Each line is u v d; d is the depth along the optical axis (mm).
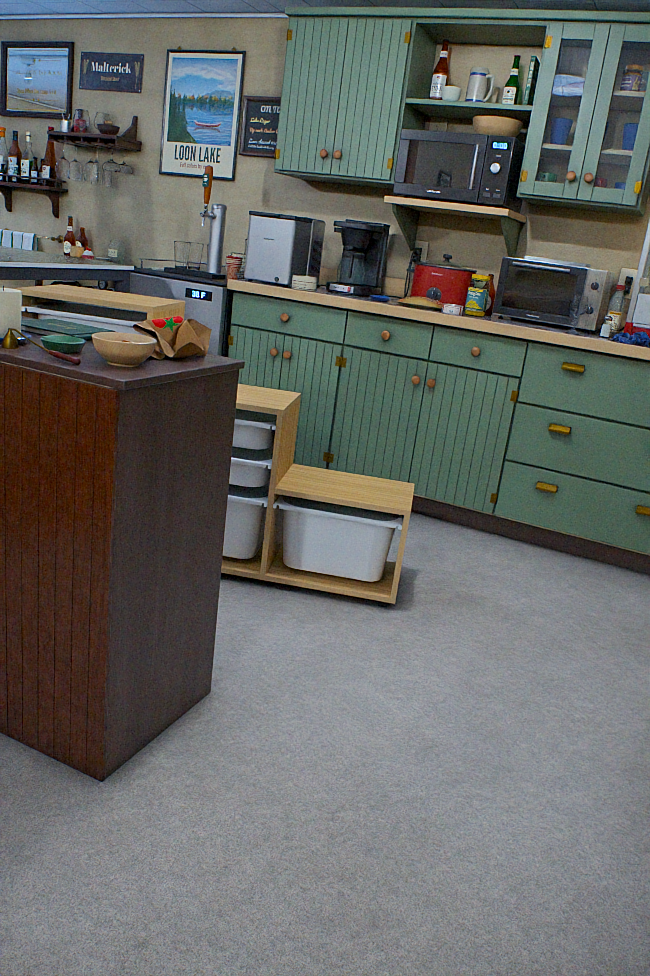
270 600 2528
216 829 1532
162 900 1351
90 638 1529
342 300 3349
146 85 4205
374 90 3375
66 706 1607
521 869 1529
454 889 1459
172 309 2566
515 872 1519
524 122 3428
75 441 1423
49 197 4564
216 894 1379
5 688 1679
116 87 4283
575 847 1606
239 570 2611
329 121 3492
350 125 3456
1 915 1276
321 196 3936
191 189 4239
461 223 3675
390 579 2697
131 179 4385
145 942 1266
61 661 1581
